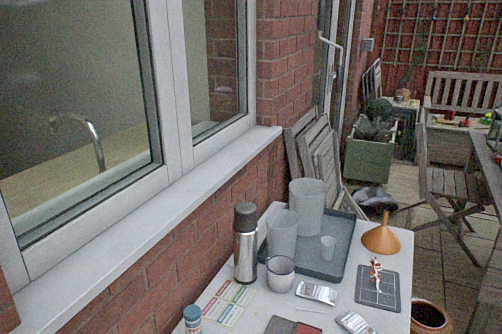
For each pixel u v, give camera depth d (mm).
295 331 935
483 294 1573
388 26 3917
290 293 1078
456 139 3508
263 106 1461
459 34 3667
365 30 3589
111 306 750
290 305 1035
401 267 1186
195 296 1102
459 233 2402
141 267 825
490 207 2957
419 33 3809
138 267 814
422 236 2593
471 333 1753
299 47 1662
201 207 1042
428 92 3895
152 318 906
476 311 1702
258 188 1462
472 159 2508
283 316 998
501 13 3428
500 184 1743
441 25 3716
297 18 1575
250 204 1047
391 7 3838
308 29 1746
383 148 3082
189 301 1071
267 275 1151
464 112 3931
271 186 1618
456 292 2084
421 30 3764
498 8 3470
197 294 1112
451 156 3586
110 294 744
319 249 1268
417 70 3958
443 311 1611
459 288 2114
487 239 2566
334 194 1993
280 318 986
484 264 2310
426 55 3851
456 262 2328
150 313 890
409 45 3909
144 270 842
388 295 1066
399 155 4013
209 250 1143
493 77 3632
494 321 1891
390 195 3107
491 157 2025
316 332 932
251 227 1030
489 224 2735
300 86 1793
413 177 3493
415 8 3757
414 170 3643
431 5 3683
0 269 516
